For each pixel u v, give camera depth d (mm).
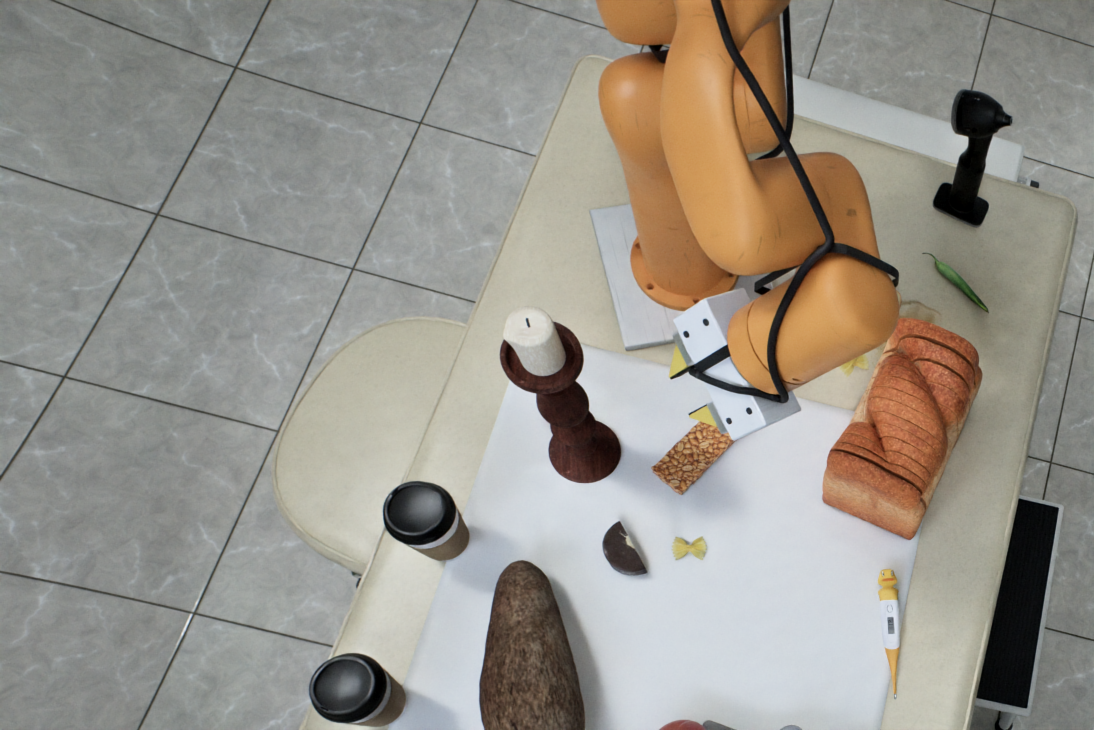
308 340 1872
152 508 1751
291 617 1740
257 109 1977
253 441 1808
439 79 2058
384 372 1363
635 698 1125
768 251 733
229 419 1811
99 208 1876
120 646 1686
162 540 1740
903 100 2227
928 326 1150
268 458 1804
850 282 765
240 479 1787
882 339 788
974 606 1219
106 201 1882
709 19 705
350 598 1764
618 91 965
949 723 1176
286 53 2018
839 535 1214
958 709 1184
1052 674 1932
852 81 2219
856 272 771
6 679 1650
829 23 2249
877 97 2218
